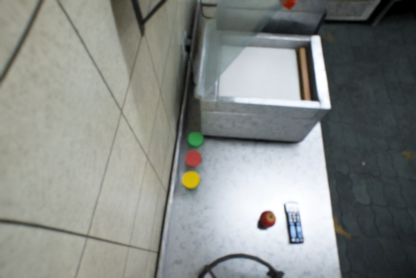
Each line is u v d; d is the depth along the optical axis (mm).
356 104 2131
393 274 1591
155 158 679
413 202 1781
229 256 749
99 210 361
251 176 1001
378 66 2313
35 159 224
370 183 1833
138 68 485
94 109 323
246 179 995
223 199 959
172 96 865
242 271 855
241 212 939
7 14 196
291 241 880
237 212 939
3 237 203
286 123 925
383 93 2183
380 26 2525
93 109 321
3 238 203
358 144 1968
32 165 221
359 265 1601
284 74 942
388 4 2359
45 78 230
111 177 394
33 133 220
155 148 671
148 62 549
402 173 1870
